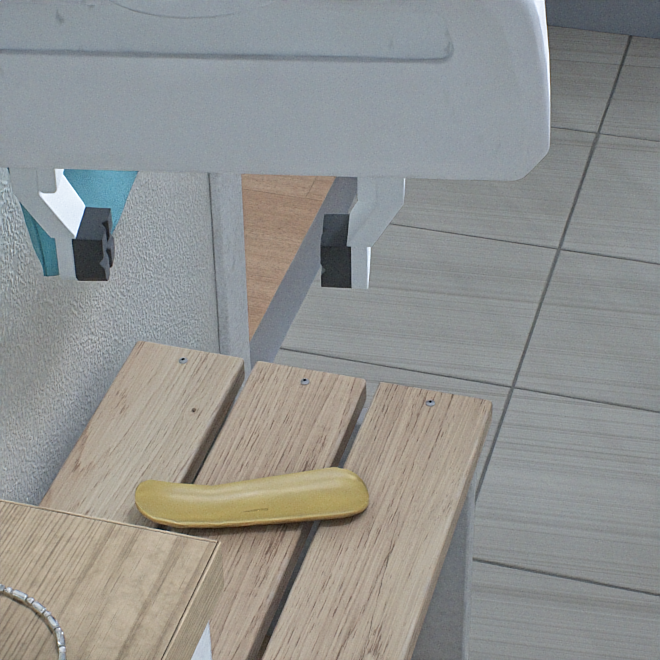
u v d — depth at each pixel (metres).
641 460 2.226
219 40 0.533
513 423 2.282
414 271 2.530
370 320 2.446
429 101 0.537
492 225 2.613
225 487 1.502
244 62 0.533
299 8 0.522
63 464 1.551
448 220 2.624
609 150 2.760
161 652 0.706
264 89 0.538
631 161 2.736
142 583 0.734
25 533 0.757
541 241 2.581
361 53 0.532
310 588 1.434
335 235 0.585
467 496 1.640
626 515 2.153
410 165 0.550
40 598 0.728
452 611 1.727
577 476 2.206
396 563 1.454
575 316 2.448
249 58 0.533
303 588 1.434
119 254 1.665
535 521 2.147
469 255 2.558
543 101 0.532
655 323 2.434
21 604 0.726
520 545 2.117
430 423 1.584
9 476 1.503
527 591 2.061
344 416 1.592
